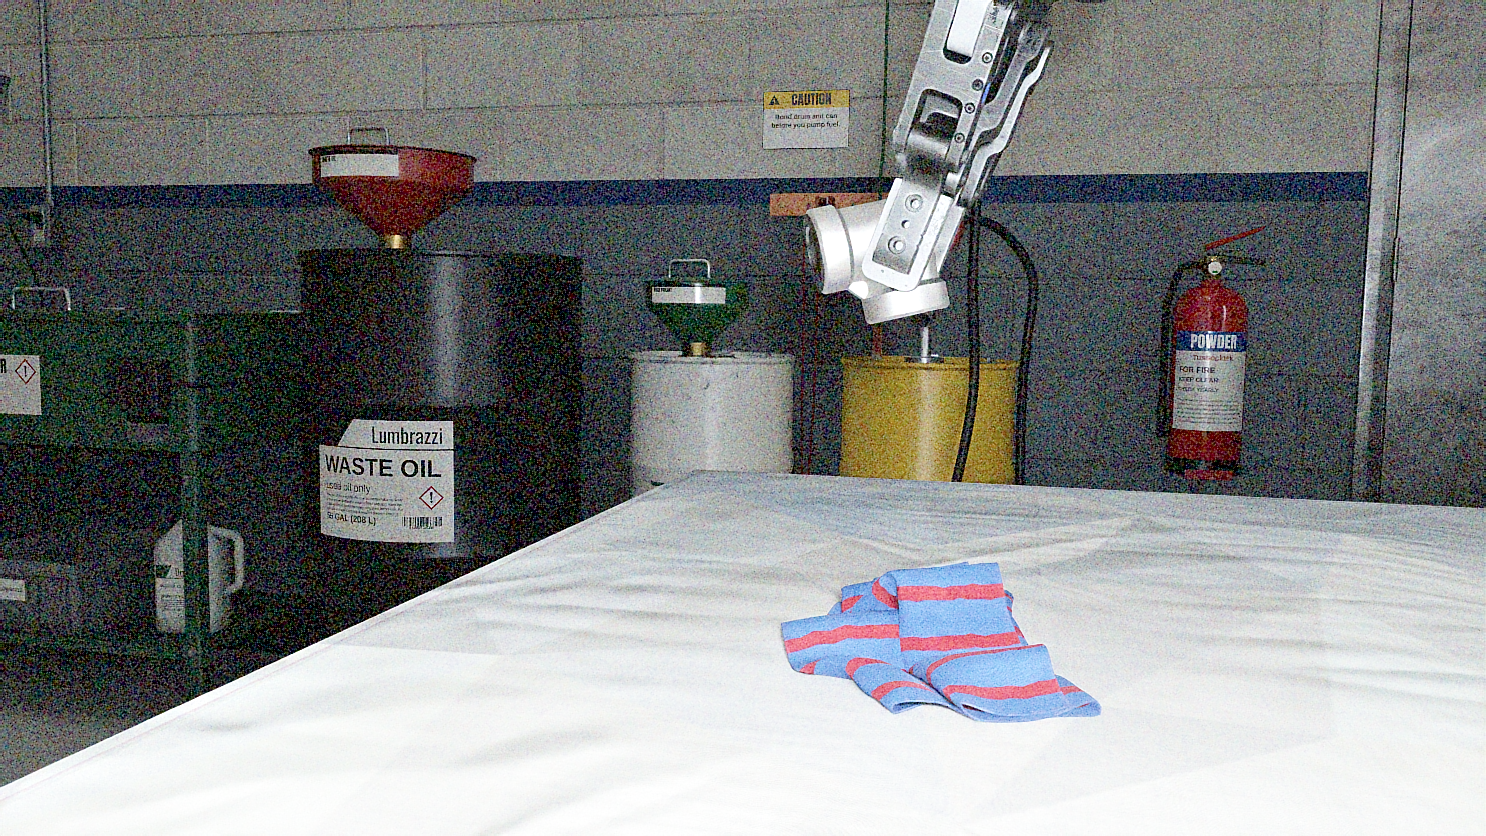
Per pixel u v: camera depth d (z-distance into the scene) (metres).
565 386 2.389
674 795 0.374
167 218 3.051
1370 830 0.356
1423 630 0.587
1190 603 0.636
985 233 2.574
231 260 3.017
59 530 2.906
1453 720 0.455
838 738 0.426
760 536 0.806
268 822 0.350
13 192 3.154
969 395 2.189
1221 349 2.322
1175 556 0.760
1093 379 2.548
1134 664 0.522
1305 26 2.392
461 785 0.379
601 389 2.813
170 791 0.371
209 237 3.027
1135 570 0.716
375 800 0.366
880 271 0.429
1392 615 0.616
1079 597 0.645
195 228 3.034
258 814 0.355
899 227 0.418
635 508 0.912
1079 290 2.539
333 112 2.918
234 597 2.933
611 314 2.791
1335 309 2.424
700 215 2.720
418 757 0.402
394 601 2.238
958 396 2.224
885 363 2.245
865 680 0.468
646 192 2.745
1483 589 0.680
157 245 3.065
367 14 2.870
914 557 0.745
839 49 2.613
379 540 2.232
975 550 0.770
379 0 2.860
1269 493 2.485
